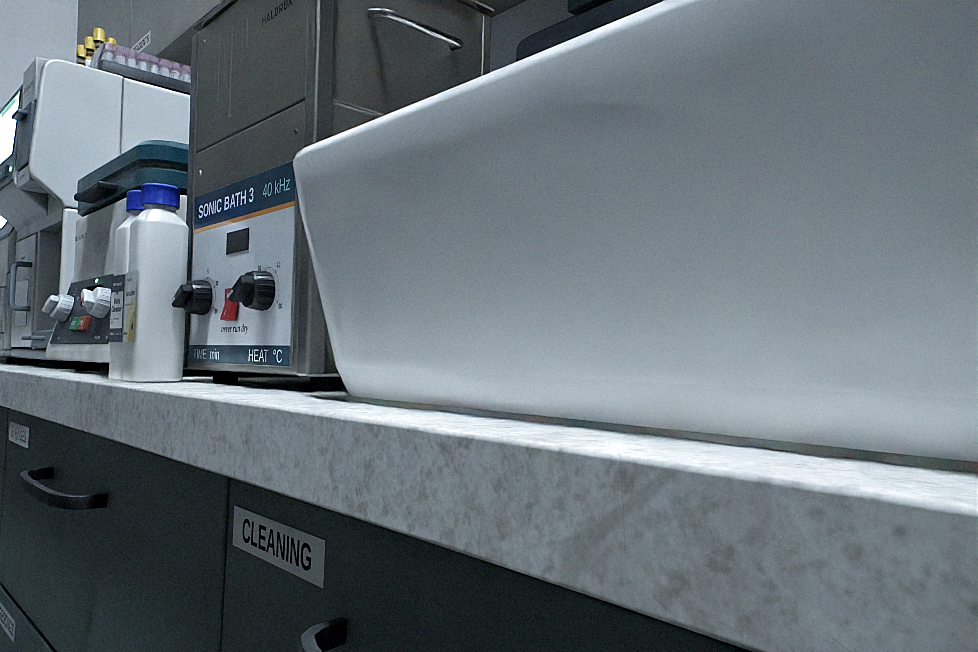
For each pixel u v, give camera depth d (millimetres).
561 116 275
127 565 590
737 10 221
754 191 224
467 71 611
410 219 352
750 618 182
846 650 165
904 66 191
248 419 398
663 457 207
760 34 217
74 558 702
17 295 1145
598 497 218
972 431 194
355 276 394
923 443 203
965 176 184
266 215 553
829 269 211
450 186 327
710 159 233
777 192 219
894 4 191
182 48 1340
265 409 383
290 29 542
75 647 681
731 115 226
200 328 638
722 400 243
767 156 220
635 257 259
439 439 275
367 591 341
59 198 963
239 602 439
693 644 215
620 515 212
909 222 195
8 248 1201
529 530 239
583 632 245
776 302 224
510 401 322
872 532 162
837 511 168
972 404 192
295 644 387
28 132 960
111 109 1006
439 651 300
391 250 367
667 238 249
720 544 189
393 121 352
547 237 289
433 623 304
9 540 912
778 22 213
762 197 222
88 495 631
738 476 186
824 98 206
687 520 196
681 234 244
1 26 1637
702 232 239
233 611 444
